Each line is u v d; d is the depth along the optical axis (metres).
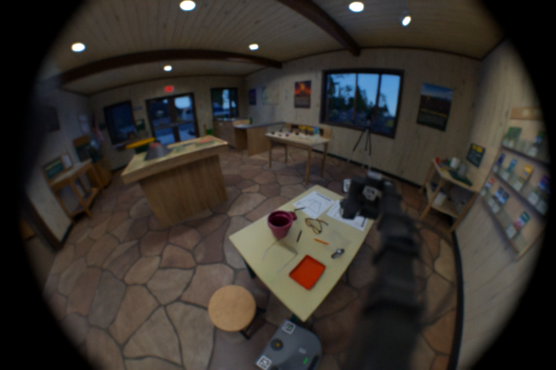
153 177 1.169
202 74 3.991
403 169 2.361
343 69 2.498
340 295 0.860
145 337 0.388
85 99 1.473
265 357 0.423
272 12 1.224
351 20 1.217
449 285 0.617
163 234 1.311
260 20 1.413
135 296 0.626
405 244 0.147
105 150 2.559
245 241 0.748
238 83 5.151
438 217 1.442
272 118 4.811
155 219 1.503
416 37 1.032
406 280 0.101
